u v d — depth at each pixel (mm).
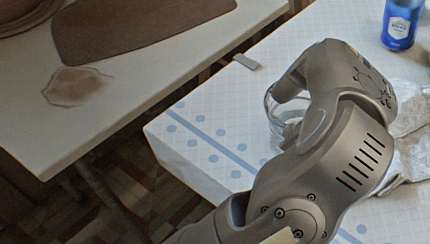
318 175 236
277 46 720
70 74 658
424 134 636
